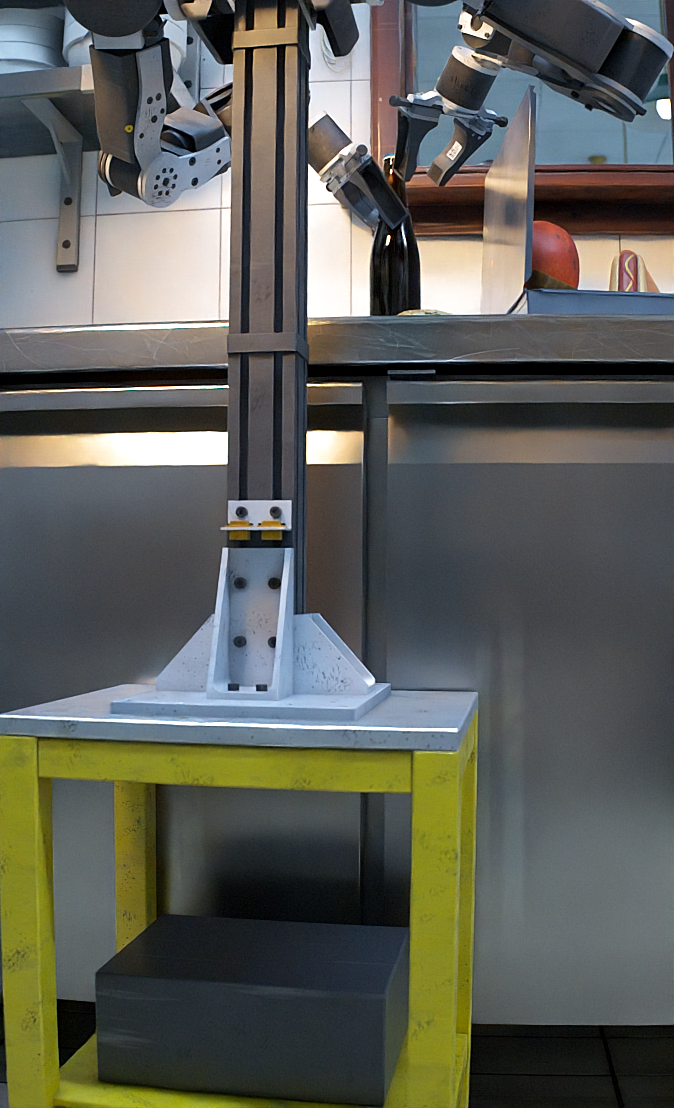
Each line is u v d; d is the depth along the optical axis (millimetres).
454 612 1244
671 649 1213
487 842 1233
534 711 1230
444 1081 892
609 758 1219
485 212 1655
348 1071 965
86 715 970
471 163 5843
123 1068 999
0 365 1297
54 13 1942
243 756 927
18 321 1935
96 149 1922
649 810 1212
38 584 1305
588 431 1242
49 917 974
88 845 1291
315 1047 970
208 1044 986
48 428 1325
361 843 1262
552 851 1224
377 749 919
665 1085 1332
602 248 1811
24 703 1304
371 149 1847
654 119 3620
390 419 1276
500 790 1233
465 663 1241
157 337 1274
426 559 1249
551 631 1230
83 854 1291
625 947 1211
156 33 1165
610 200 1783
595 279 1811
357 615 1257
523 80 4795
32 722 956
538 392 1230
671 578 1214
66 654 1299
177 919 1177
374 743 908
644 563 1218
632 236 1805
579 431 1243
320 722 940
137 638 1288
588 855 1219
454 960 894
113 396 1291
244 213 1092
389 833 1247
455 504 1246
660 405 1243
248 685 1067
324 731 915
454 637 1243
